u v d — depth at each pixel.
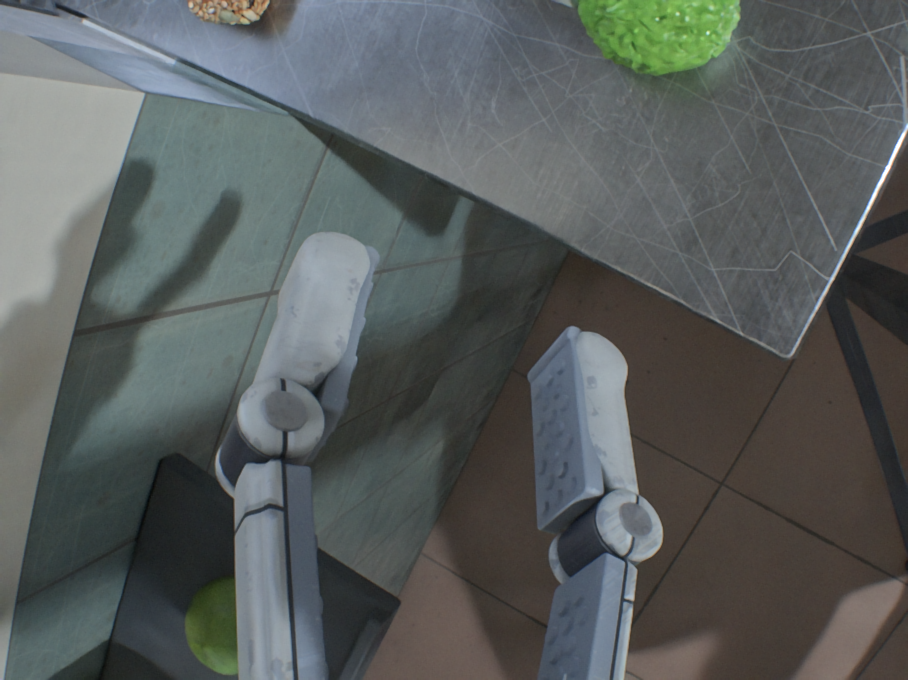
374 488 0.884
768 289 0.300
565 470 0.129
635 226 0.314
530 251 1.016
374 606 0.374
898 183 1.099
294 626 0.087
